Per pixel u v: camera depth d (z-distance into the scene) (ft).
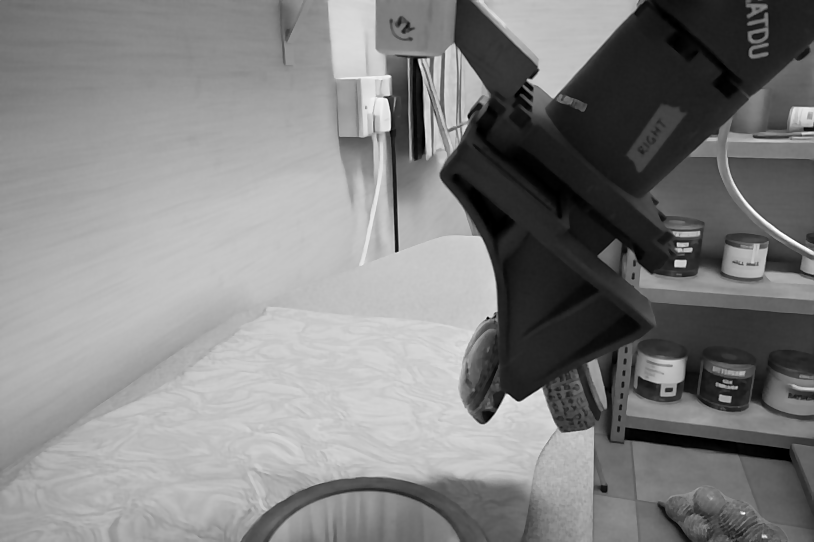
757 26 0.704
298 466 1.270
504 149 0.772
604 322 0.854
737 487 5.665
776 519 5.261
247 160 2.278
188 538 1.082
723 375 6.154
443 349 1.791
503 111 0.808
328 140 2.961
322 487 0.925
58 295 1.498
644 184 0.829
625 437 6.455
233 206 2.209
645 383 6.473
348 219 3.279
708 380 6.287
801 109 5.532
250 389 1.581
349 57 3.139
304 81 2.676
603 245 1.076
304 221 2.771
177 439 1.374
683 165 6.518
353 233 3.364
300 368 1.692
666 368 6.316
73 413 1.568
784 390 6.082
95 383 1.633
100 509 1.158
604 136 0.792
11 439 1.400
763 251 5.815
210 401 1.530
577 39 6.451
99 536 1.090
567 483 1.212
